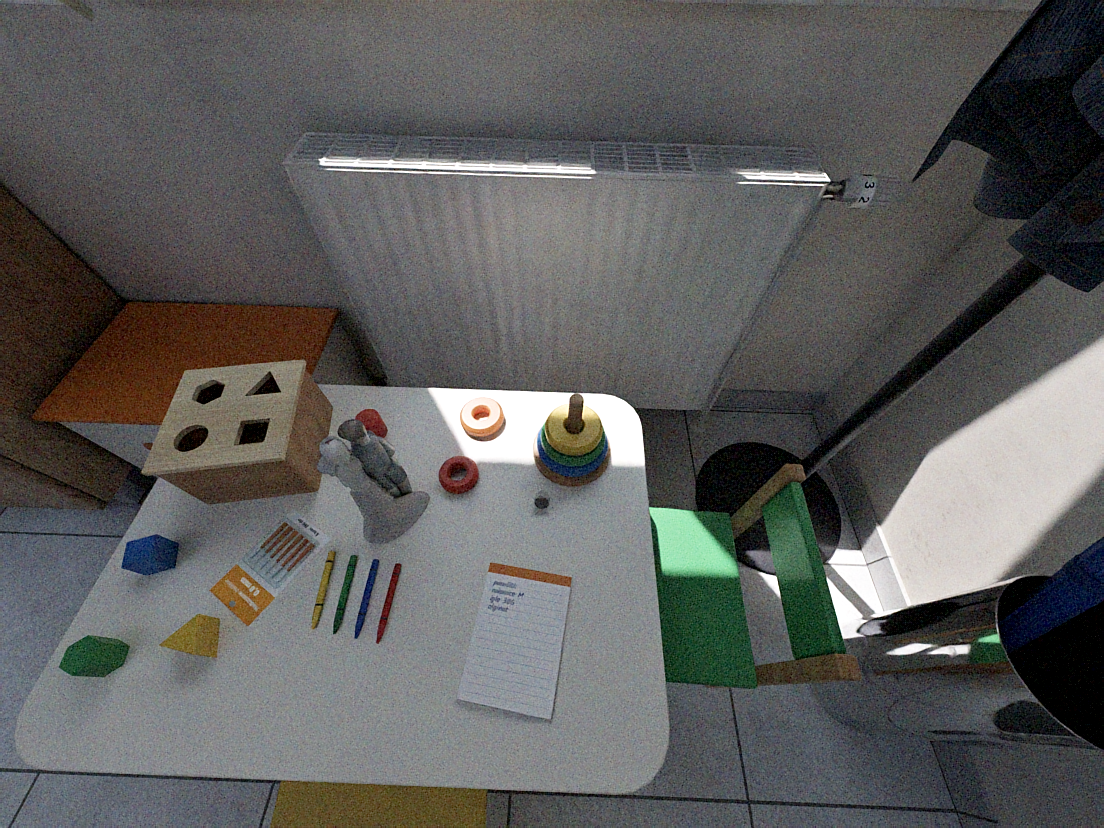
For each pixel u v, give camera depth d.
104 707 0.457
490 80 0.636
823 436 1.228
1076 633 0.598
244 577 0.531
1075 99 0.301
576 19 0.576
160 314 0.983
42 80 0.656
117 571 0.534
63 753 0.436
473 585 0.531
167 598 0.518
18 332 0.821
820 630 0.530
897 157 0.706
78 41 0.615
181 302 1.030
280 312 0.992
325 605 0.516
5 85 0.664
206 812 0.782
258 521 0.572
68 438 0.912
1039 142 0.376
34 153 0.748
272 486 0.564
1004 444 0.742
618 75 0.626
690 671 0.673
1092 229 0.330
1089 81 0.294
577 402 0.522
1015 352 0.729
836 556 1.055
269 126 0.699
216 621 0.498
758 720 0.869
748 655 0.686
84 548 1.041
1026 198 0.437
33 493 0.912
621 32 0.586
